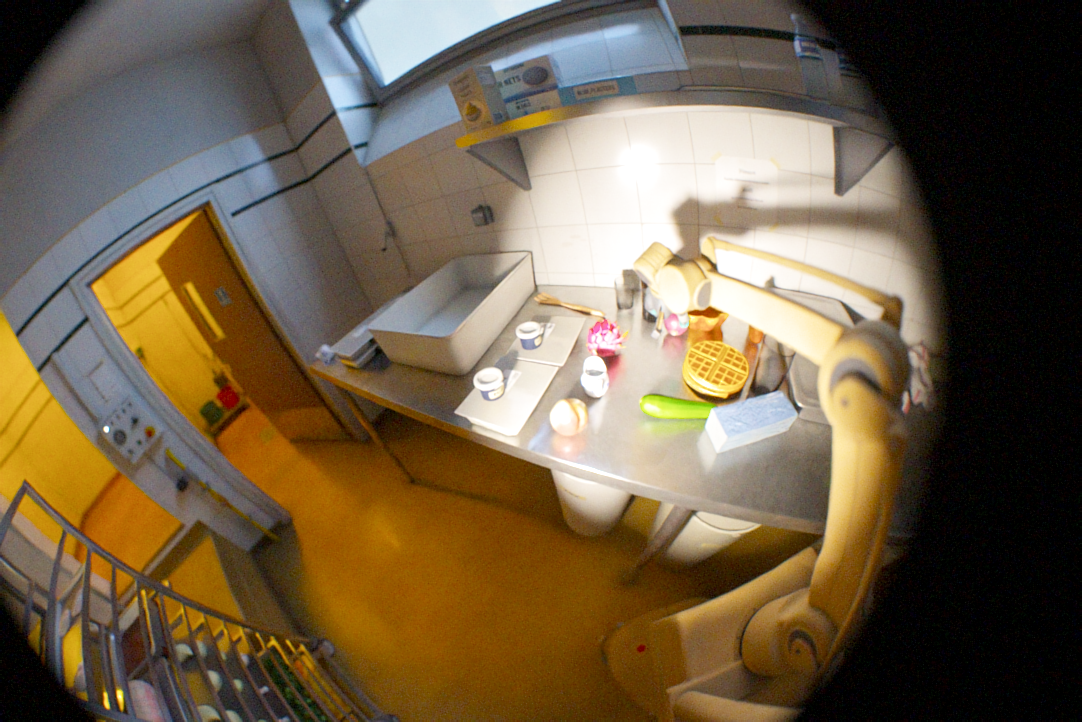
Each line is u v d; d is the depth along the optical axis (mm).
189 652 393
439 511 1652
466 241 1330
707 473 409
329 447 2430
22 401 1026
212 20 629
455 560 1371
